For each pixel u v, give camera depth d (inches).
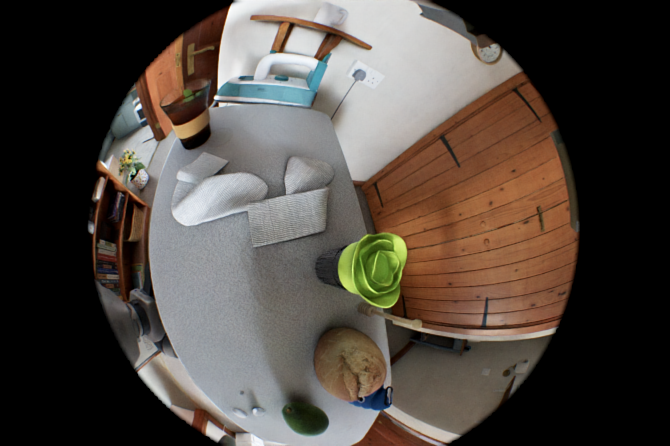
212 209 5.36
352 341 5.12
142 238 13.35
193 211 4.59
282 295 6.13
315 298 6.82
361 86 15.74
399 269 4.29
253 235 6.08
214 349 3.39
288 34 4.44
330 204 8.76
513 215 12.53
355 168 45.11
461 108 16.43
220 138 6.25
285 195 7.14
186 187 4.69
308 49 7.79
